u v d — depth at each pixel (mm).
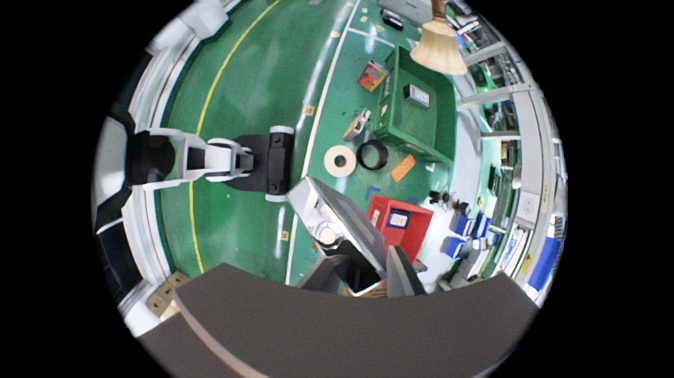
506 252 1086
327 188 90
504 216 2144
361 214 144
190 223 1126
